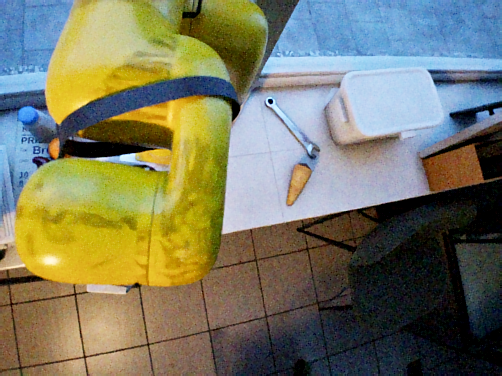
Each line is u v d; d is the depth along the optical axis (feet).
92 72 0.554
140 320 4.585
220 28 0.976
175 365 4.570
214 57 0.650
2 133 2.206
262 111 2.723
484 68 3.240
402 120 2.448
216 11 0.960
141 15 0.601
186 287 4.831
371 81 2.449
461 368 5.660
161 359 4.543
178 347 4.632
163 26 0.640
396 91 2.491
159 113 0.597
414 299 3.970
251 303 5.007
